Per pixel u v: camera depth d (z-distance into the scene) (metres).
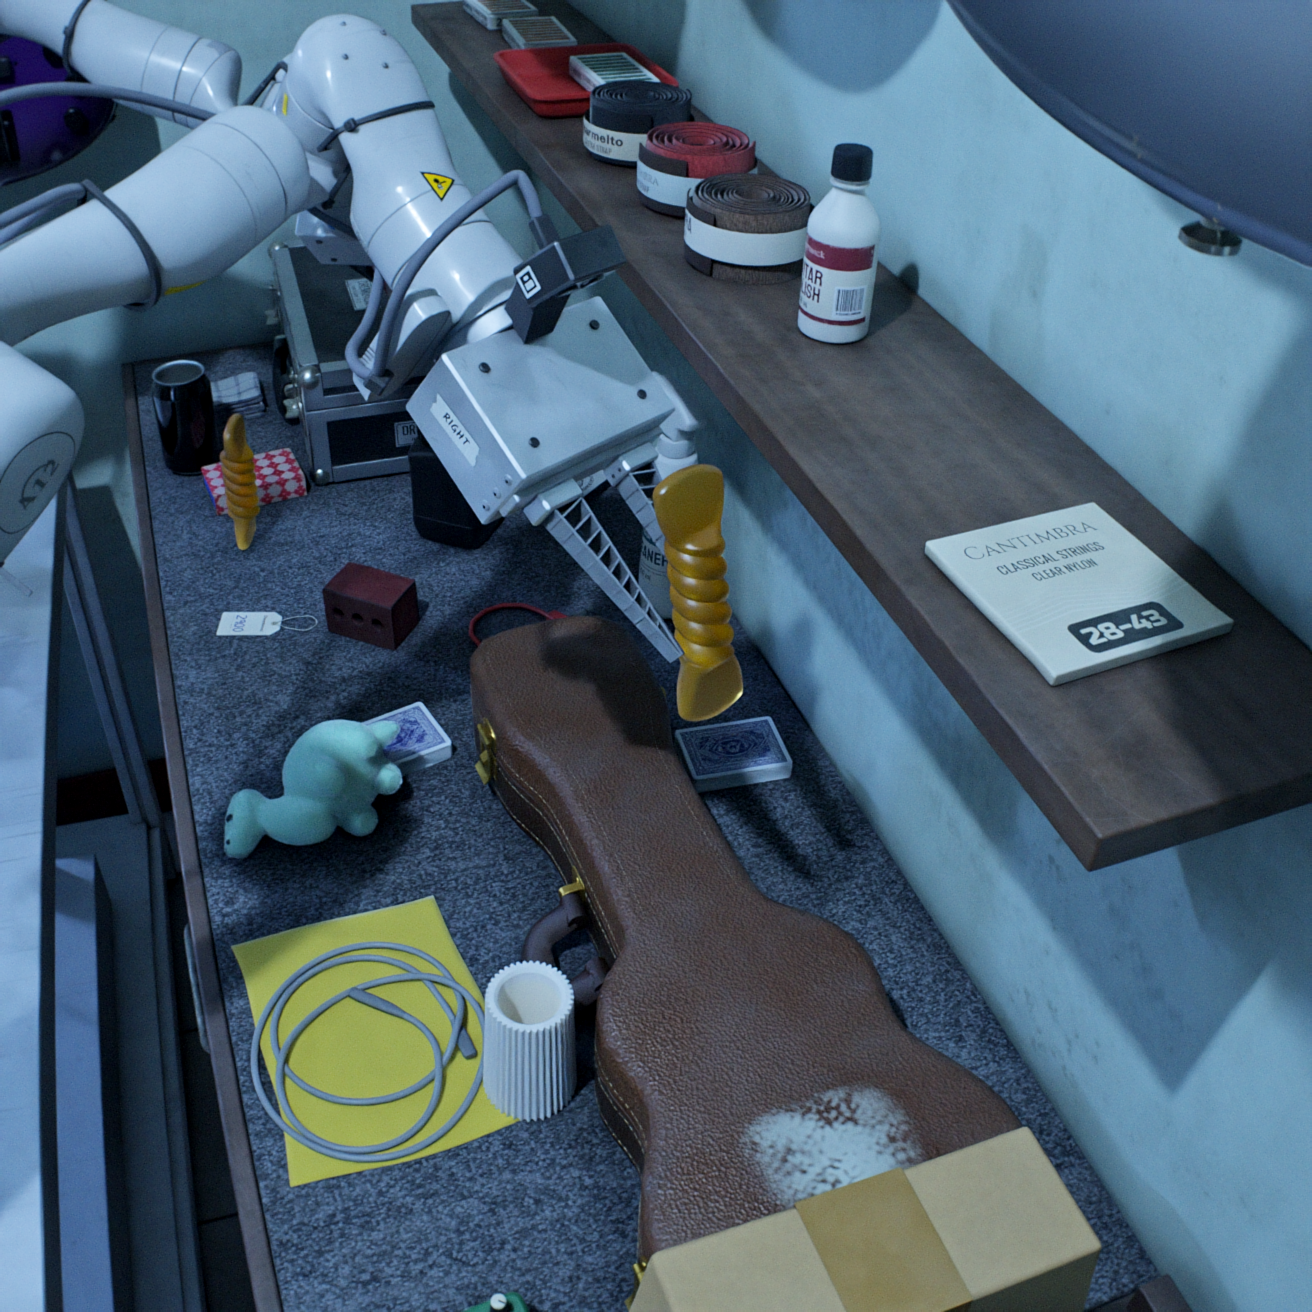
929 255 0.912
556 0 1.511
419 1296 0.835
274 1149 0.908
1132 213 0.710
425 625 1.350
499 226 1.826
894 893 1.114
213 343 1.780
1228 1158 0.784
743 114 1.141
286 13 1.556
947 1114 0.837
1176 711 0.609
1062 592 0.661
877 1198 0.542
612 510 1.520
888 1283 0.514
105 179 1.598
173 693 1.257
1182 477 0.718
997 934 1.008
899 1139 0.821
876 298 0.923
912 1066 0.865
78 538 1.683
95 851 1.952
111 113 1.433
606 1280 0.851
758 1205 0.784
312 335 1.509
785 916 0.957
